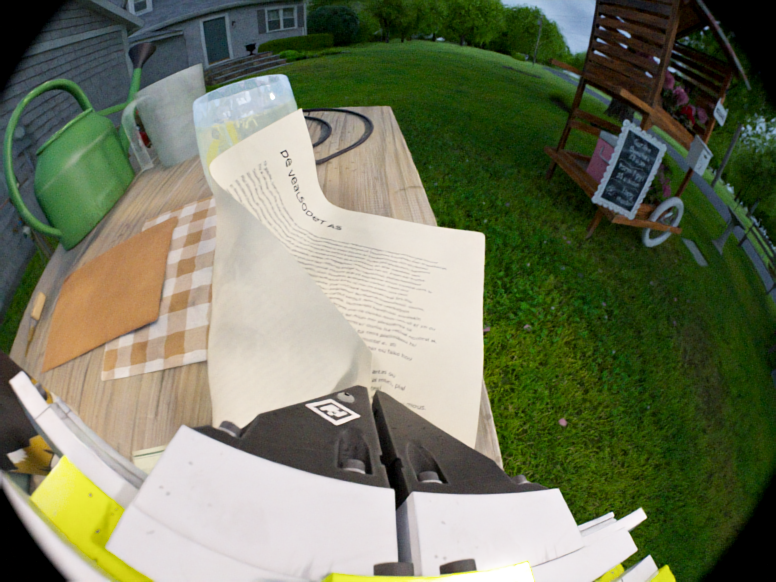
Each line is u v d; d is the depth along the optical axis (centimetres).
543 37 3281.6
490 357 93.5
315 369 11.8
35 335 11.0
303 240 18.6
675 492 43.8
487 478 5.4
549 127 278.0
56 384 9.4
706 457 45.8
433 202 146.3
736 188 1580.2
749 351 76.2
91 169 17.9
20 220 57.7
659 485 50.1
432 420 11.3
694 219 203.4
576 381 87.0
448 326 14.5
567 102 405.6
